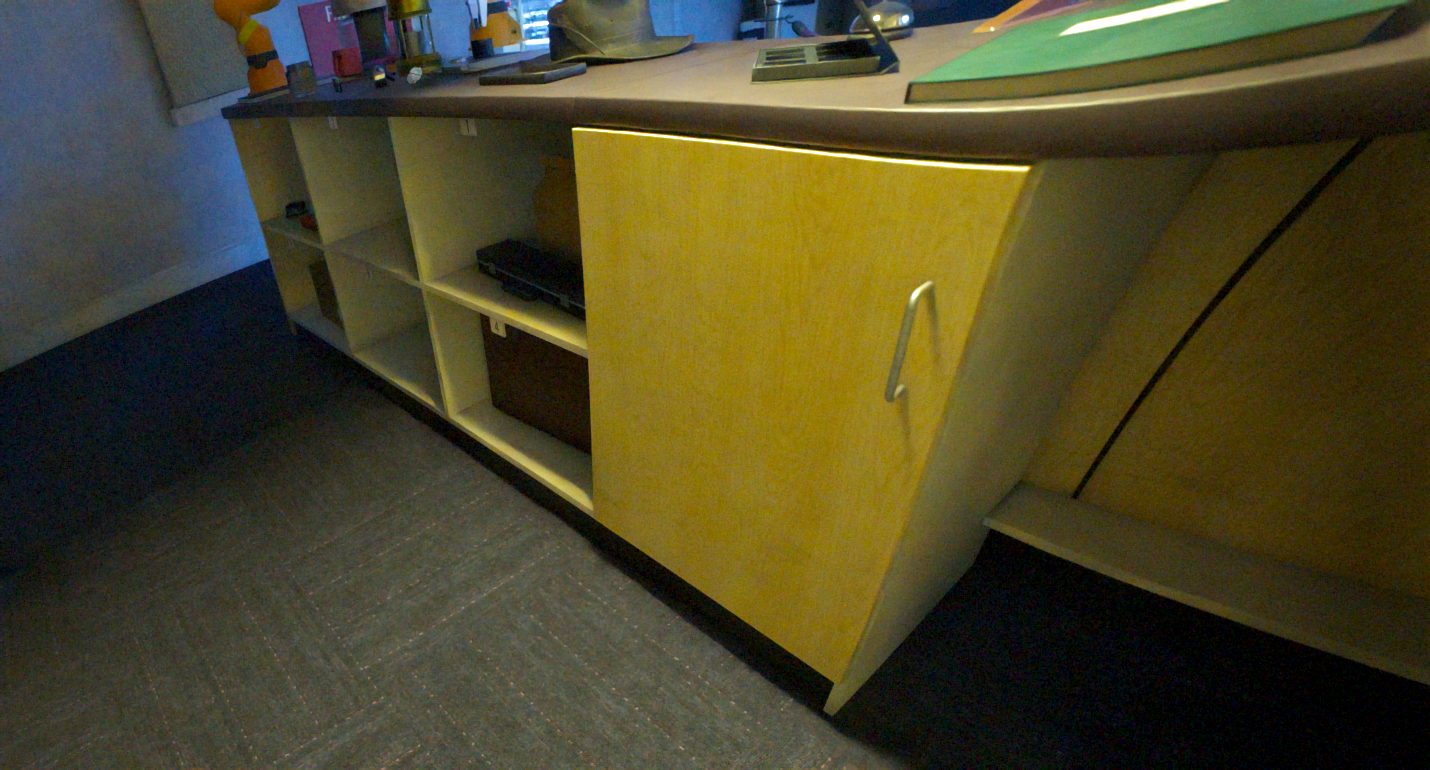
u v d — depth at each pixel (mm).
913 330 606
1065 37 547
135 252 3232
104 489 1988
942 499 754
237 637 1392
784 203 669
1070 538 914
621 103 798
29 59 2611
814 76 704
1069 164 504
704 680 1082
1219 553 852
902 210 565
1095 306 777
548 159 1437
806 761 922
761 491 892
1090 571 960
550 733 1071
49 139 2796
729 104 672
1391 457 741
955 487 769
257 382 2358
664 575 1241
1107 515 934
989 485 894
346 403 2104
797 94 653
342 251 1850
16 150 2744
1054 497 983
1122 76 445
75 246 3066
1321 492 784
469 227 1518
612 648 1181
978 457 775
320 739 1151
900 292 601
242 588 1513
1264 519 825
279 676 1286
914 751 890
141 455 2110
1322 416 757
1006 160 865
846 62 681
